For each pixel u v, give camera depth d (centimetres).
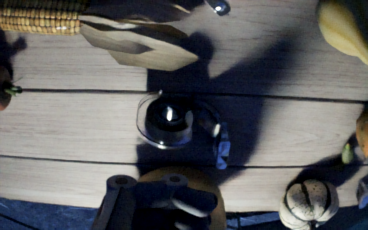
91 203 59.7
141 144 47.7
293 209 51.1
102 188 56.0
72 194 57.7
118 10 28.9
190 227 17.7
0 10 27.8
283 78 39.3
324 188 50.5
